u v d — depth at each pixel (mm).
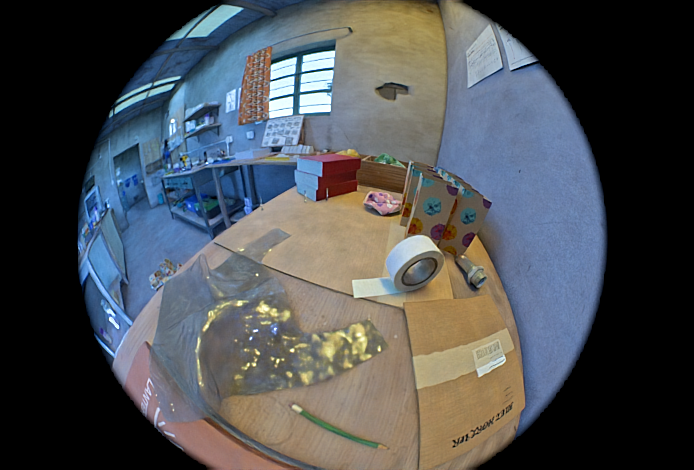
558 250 101
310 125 1253
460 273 302
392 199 585
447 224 335
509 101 173
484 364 130
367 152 1264
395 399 124
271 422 88
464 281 283
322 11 396
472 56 224
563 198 83
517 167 234
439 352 166
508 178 283
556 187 100
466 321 200
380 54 704
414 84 801
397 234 405
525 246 209
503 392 73
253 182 1745
